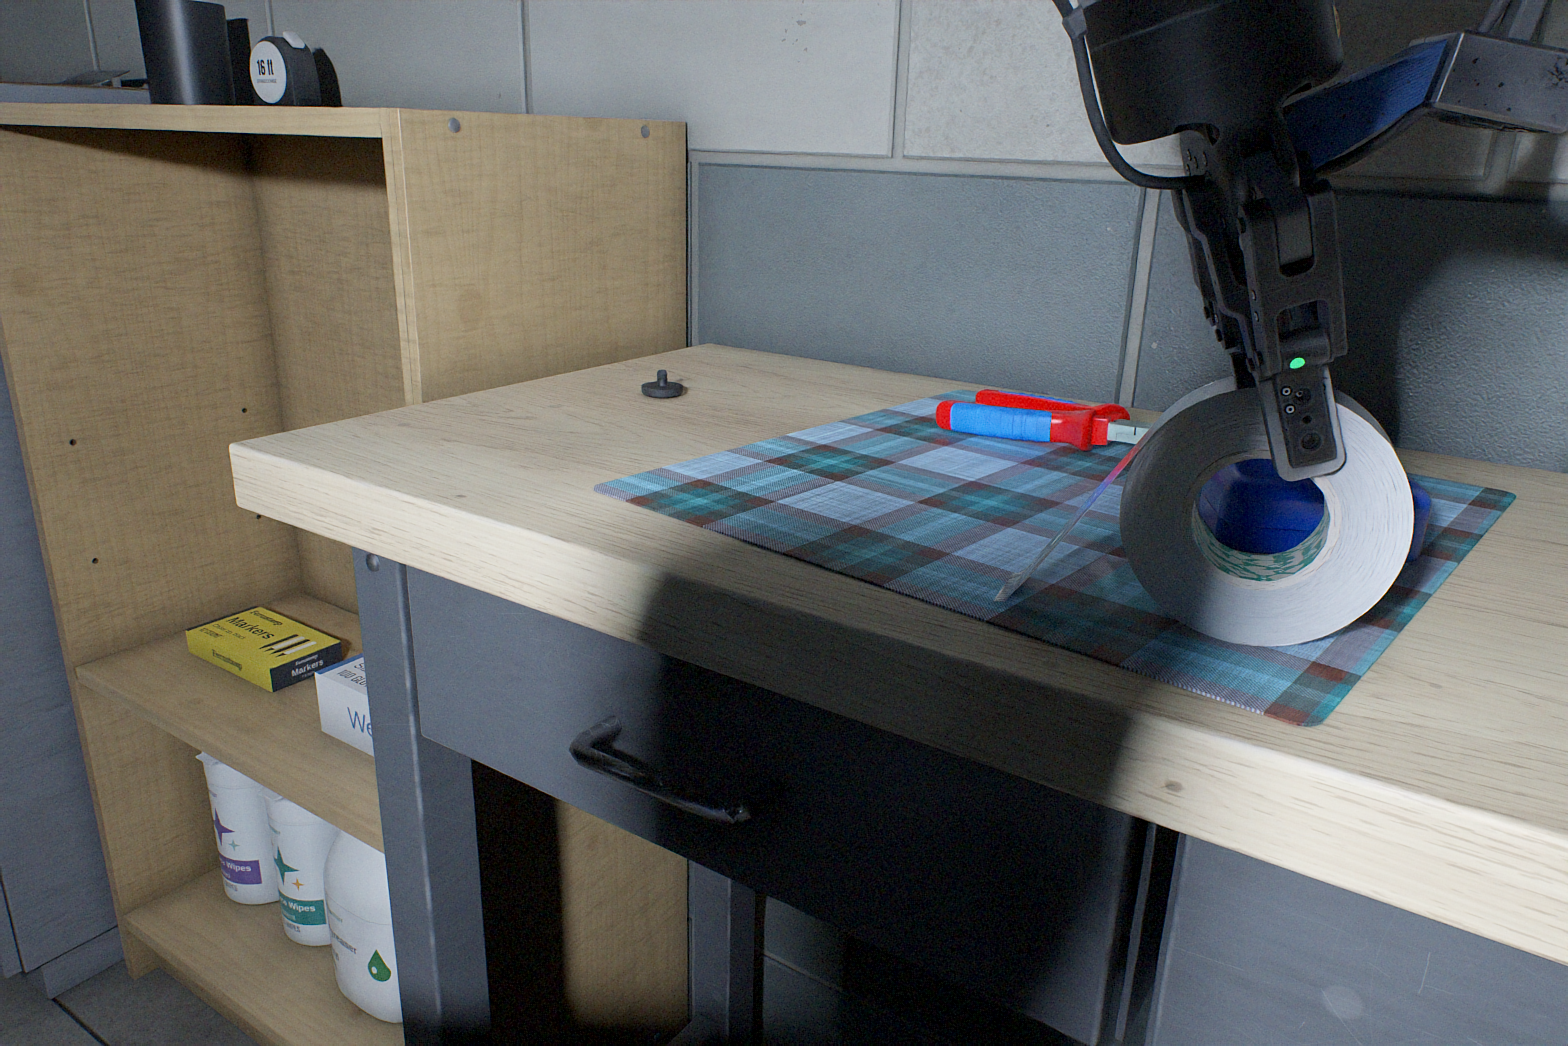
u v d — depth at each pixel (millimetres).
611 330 941
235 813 1363
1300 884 385
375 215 1221
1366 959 379
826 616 438
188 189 1271
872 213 895
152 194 1240
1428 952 367
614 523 536
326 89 1231
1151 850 436
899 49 852
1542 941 318
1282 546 511
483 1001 799
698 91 958
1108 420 670
